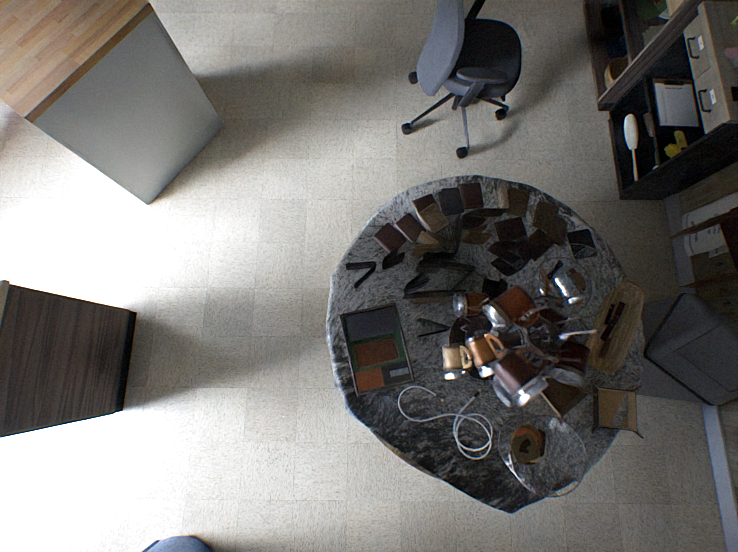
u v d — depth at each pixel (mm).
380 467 2147
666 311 1753
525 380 923
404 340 1425
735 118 1645
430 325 1469
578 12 2842
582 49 2769
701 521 2083
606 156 2576
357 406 1404
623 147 2457
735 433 2024
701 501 2105
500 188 1535
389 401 1407
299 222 2475
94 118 1847
